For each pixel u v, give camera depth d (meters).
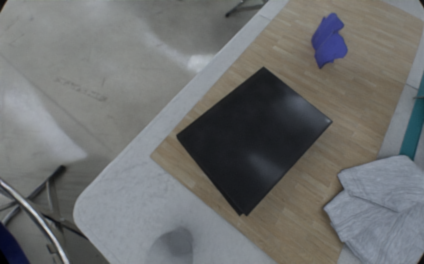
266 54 0.375
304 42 0.391
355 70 0.361
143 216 0.255
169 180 0.275
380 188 0.252
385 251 0.233
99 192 0.267
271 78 0.317
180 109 0.324
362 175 0.264
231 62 0.369
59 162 1.012
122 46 1.364
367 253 0.230
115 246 0.241
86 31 1.421
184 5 1.562
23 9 1.516
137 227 0.250
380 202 0.241
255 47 0.383
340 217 0.244
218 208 0.258
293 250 0.239
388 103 0.331
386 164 0.268
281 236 0.245
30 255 0.840
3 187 0.615
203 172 0.278
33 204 0.694
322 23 0.356
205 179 0.274
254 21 0.419
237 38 0.397
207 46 1.374
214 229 0.250
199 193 0.266
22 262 0.537
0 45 1.354
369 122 0.315
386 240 0.238
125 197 0.265
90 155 1.029
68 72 1.261
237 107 0.293
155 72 1.270
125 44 1.373
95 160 1.018
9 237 0.570
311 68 0.362
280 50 0.380
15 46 1.349
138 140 0.302
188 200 0.264
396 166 0.265
